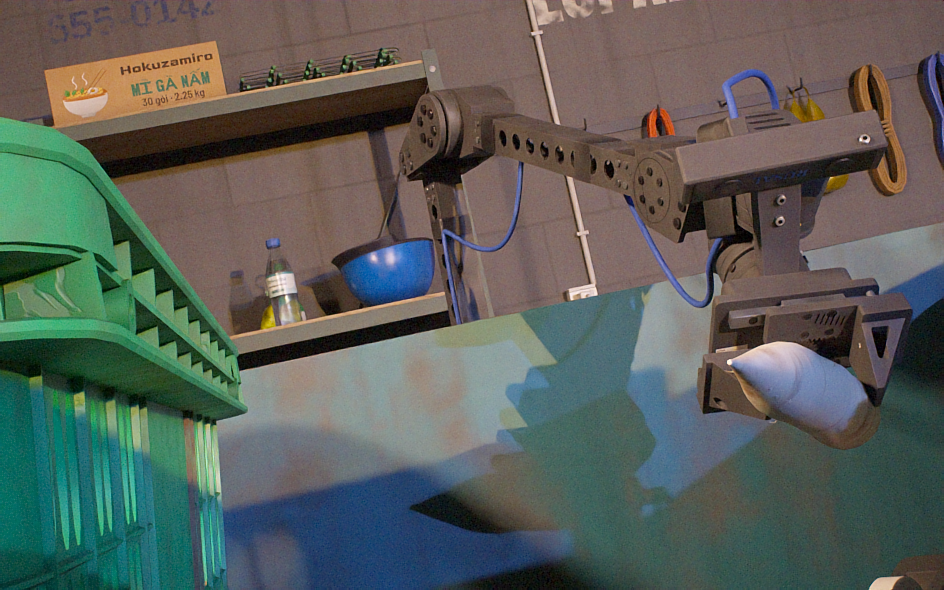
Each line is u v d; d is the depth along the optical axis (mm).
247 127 3169
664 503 1032
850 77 3530
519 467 1020
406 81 3074
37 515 303
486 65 3406
